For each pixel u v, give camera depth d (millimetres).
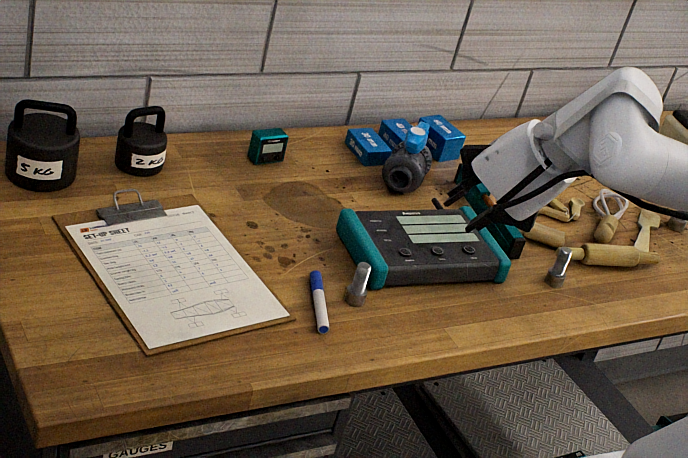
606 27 2240
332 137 2008
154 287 1531
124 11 1731
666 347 3122
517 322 1672
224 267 1606
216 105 1918
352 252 1699
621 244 1934
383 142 1973
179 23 1788
